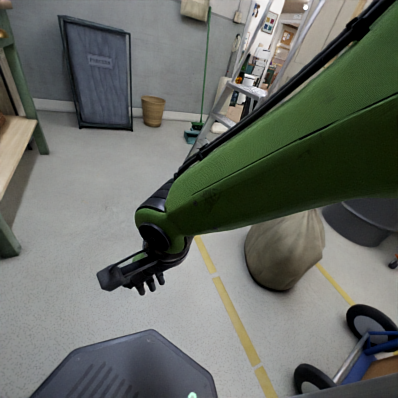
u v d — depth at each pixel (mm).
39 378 619
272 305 962
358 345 799
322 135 80
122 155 1741
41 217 1074
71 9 1724
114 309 808
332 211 1570
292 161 92
